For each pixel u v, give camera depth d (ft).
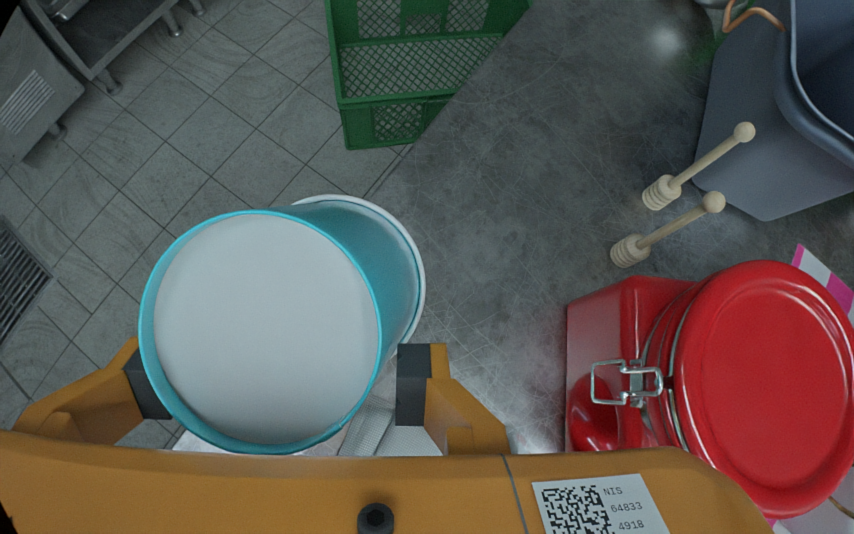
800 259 1.163
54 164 3.867
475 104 1.150
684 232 1.134
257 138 4.195
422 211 1.055
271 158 4.161
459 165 1.099
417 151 1.094
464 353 0.982
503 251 1.055
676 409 0.596
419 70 4.596
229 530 0.208
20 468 0.211
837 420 0.615
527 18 1.251
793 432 0.601
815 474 0.583
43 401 0.291
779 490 0.566
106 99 4.105
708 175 1.094
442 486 0.243
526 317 1.021
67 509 0.199
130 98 4.139
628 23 1.301
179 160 4.041
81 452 0.234
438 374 0.371
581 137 1.166
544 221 1.089
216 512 0.215
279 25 4.560
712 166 1.066
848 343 0.633
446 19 4.504
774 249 1.161
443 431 0.360
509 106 1.162
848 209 1.243
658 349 0.657
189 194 3.971
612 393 0.756
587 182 1.133
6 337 3.412
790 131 0.824
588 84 1.216
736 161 0.991
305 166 4.183
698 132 1.226
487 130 1.135
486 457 0.268
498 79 1.180
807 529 0.801
